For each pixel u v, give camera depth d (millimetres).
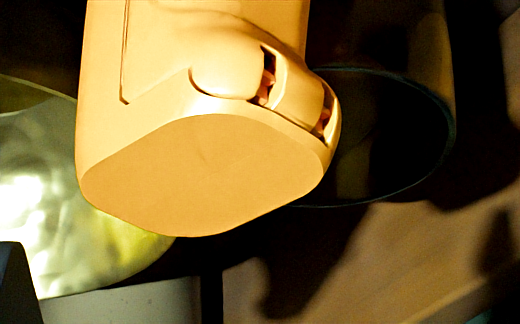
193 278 522
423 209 403
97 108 186
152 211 195
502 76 378
